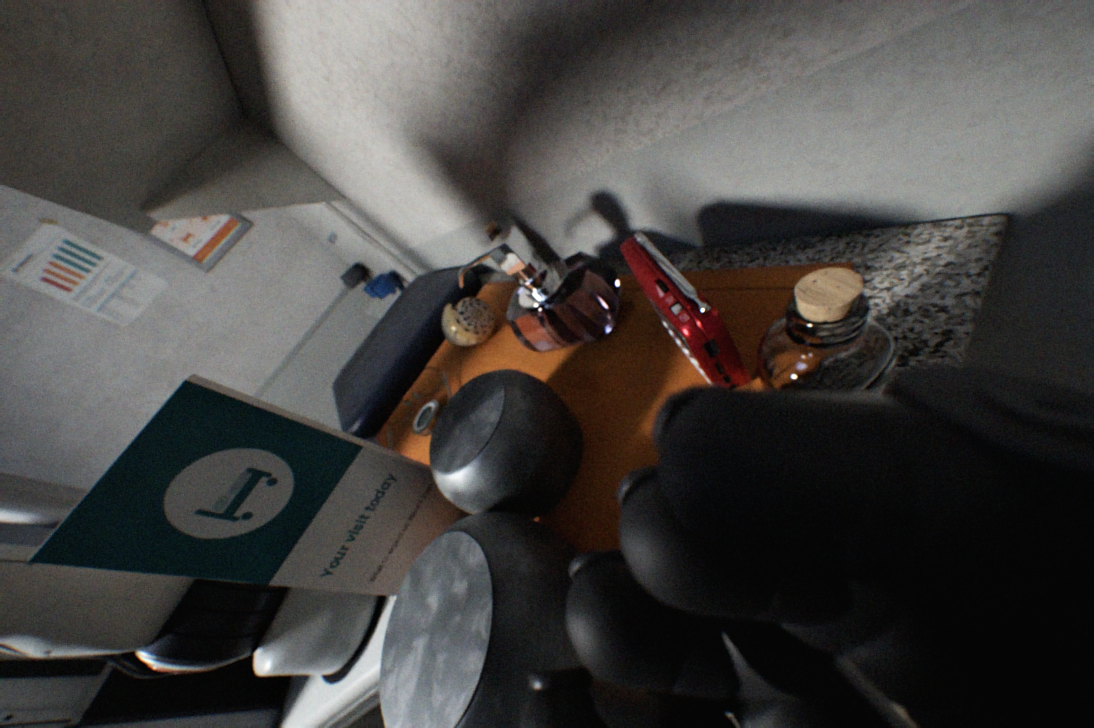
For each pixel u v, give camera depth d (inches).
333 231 40.08
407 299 28.91
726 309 8.99
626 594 2.17
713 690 2.02
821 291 3.71
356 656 17.85
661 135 8.76
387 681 5.69
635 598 2.16
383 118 15.06
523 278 11.24
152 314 46.09
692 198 9.89
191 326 48.58
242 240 50.06
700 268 10.67
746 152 7.98
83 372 43.46
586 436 9.69
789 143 7.34
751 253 9.67
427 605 6.05
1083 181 5.53
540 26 8.06
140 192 20.54
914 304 6.41
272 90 18.62
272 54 15.48
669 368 9.13
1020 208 6.23
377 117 15.26
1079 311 7.11
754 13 5.92
